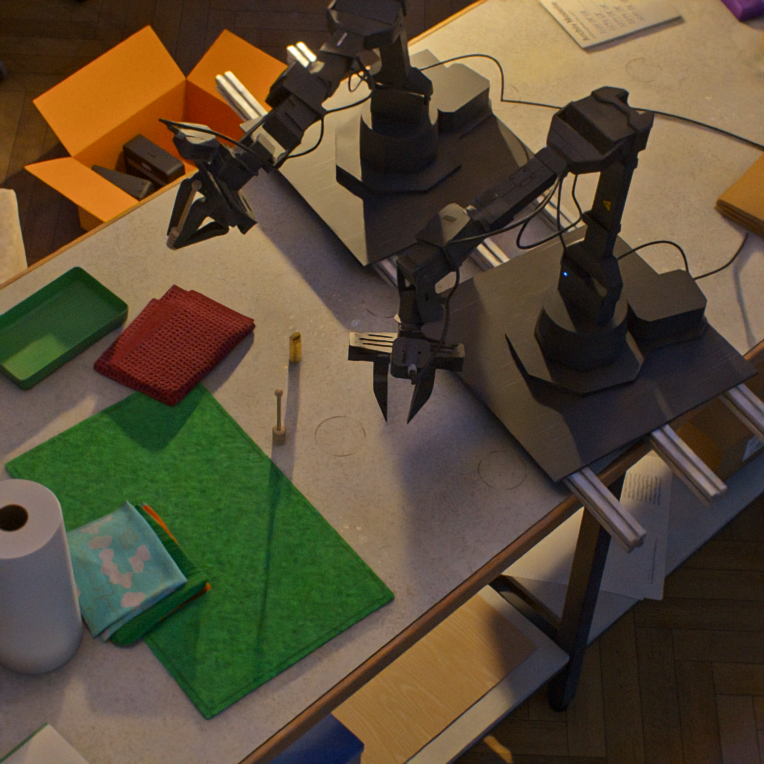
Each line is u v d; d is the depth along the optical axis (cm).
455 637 304.7
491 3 315.3
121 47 390.7
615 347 251.9
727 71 304.9
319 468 246.1
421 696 297.0
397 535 239.0
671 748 315.5
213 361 256.4
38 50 436.6
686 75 303.9
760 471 330.7
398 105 274.3
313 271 270.8
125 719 219.6
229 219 221.2
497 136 286.8
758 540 345.9
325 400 254.1
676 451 246.0
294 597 231.5
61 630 218.8
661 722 318.9
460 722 294.2
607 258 242.5
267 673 224.0
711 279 272.2
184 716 220.1
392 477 245.4
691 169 288.4
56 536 206.5
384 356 223.6
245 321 262.1
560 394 251.4
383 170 278.6
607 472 247.2
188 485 242.9
